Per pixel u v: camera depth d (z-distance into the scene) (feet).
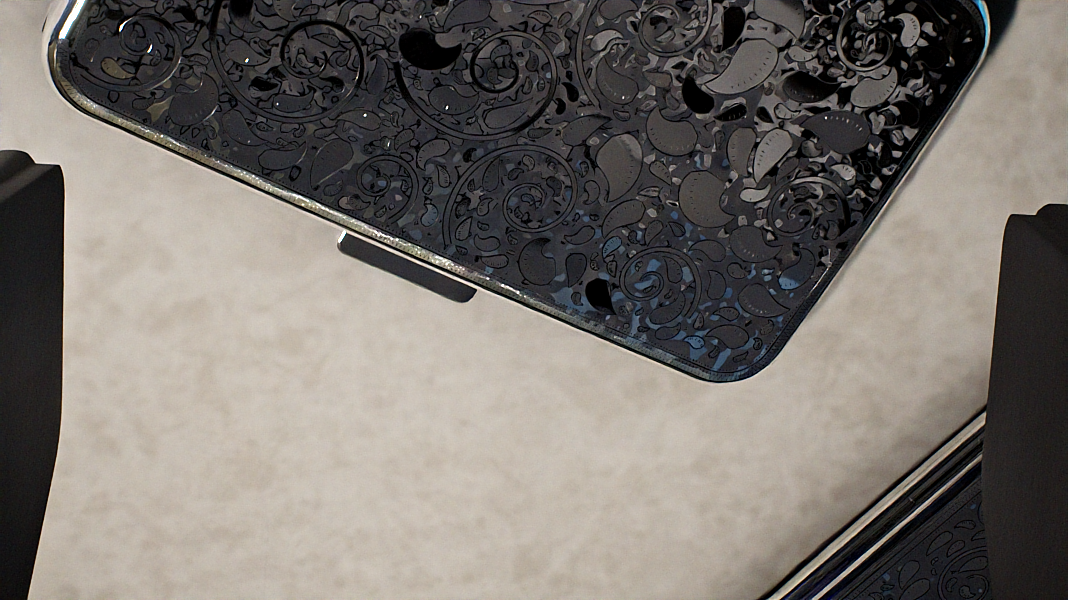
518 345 0.872
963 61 0.812
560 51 0.774
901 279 0.891
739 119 0.802
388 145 0.780
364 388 0.868
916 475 0.926
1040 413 0.247
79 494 0.866
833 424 0.919
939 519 0.909
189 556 0.890
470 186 0.794
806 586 0.925
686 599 0.949
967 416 0.931
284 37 0.754
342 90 0.767
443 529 0.907
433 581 0.919
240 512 0.884
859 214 0.833
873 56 0.802
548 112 0.785
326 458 0.880
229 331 0.844
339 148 0.778
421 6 0.757
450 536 0.909
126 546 0.882
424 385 0.872
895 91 0.811
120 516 0.874
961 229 0.885
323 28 0.754
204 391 0.854
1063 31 0.851
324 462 0.880
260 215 0.823
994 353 0.273
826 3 0.788
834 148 0.816
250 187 0.782
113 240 0.816
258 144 0.772
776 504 0.934
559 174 0.798
